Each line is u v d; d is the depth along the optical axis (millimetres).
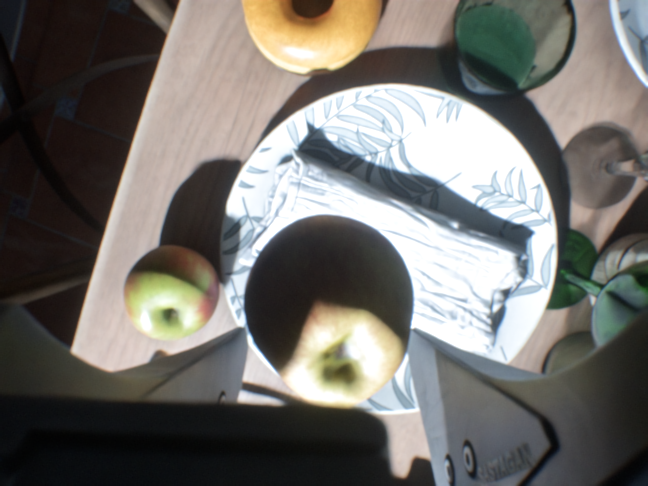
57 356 52
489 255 331
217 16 337
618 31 305
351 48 296
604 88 333
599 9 325
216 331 374
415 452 383
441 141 333
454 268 333
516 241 340
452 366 105
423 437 380
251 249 334
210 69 343
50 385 50
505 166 328
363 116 329
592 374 53
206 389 109
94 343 380
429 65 336
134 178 358
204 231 362
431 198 343
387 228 330
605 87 333
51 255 1173
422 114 326
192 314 315
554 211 348
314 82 341
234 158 352
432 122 328
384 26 333
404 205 329
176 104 348
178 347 377
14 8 989
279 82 342
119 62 552
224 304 370
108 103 1109
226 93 345
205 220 360
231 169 354
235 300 346
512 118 339
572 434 57
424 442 381
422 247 331
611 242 350
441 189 342
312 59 298
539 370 367
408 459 384
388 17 332
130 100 1106
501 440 78
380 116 329
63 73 1102
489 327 332
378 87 317
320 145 336
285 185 322
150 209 361
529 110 338
